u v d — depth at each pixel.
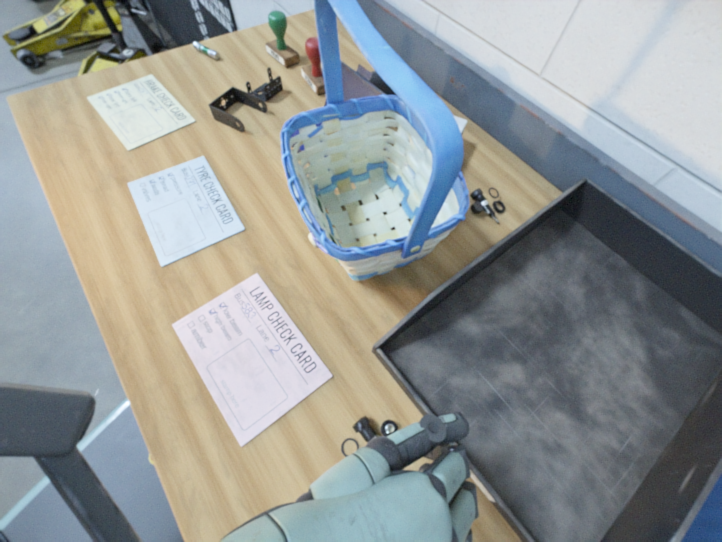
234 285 0.379
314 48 0.502
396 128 0.524
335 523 0.130
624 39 0.359
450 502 0.178
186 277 0.380
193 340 0.343
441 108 0.187
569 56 0.408
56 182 0.434
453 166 0.193
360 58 0.612
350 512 0.136
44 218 1.471
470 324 0.369
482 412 0.325
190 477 0.288
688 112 0.348
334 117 0.362
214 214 0.421
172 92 0.536
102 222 0.409
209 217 0.419
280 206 0.437
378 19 0.591
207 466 0.293
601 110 0.410
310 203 0.332
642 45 0.350
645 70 0.358
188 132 0.494
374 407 0.325
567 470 0.305
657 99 0.362
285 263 0.396
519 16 0.430
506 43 0.461
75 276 1.347
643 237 0.390
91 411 0.104
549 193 0.476
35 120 0.486
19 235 1.423
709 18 0.304
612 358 0.359
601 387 0.343
